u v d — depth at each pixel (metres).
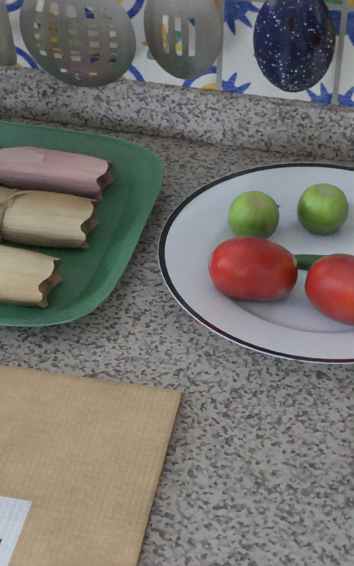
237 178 0.867
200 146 0.944
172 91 0.924
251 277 0.735
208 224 0.826
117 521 0.612
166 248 0.794
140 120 0.951
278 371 0.714
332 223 0.811
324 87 0.893
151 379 0.711
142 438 0.663
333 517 0.617
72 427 0.671
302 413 0.683
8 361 0.727
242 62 0.900
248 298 0.750
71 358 0.728
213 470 0.647
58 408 0.685
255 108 0.909
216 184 0.860
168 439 0.661
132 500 0.624
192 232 0.815
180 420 0.680
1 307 0.768
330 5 0.845
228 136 0.935
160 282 0.792
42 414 0.681
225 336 0.712
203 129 0.938
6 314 0.761
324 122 0.898
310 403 0.690
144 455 0.651
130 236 0.809
